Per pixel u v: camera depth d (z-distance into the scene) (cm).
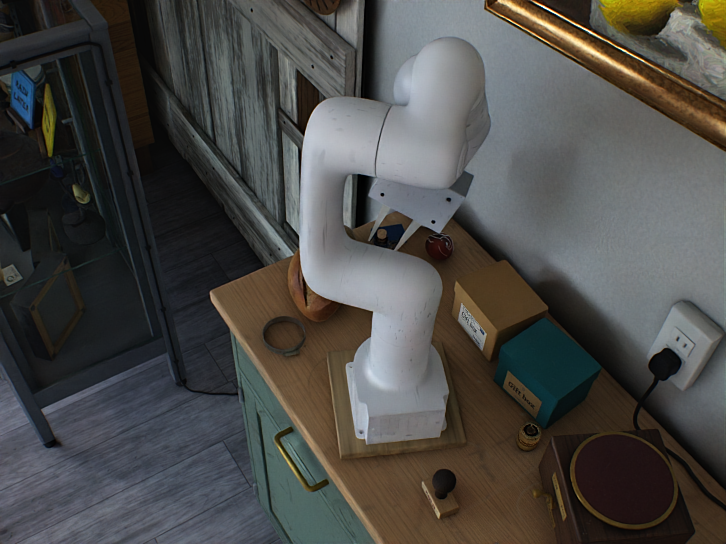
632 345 116.5
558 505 100.0
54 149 155.1
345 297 95.4
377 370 105.6
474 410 115.3
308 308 122.7
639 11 89.0
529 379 110.2
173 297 238.6
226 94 213.5
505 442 111.8
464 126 81.1
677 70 87.8
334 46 143.6
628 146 101.3
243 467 201.6
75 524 189.4
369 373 107.9
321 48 148.4
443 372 108.8
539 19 102.7
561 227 120.0
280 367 119.3
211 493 196.4
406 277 93.0
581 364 111.0
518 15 105.4
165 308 190.6
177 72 244.7
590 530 93.6
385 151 80.3
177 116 254.7
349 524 119.9
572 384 108.7
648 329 112.0
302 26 151.5
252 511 193.6
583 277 120.2
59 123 155.2
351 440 109.6
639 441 100.6
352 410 112.3
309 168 84.5
